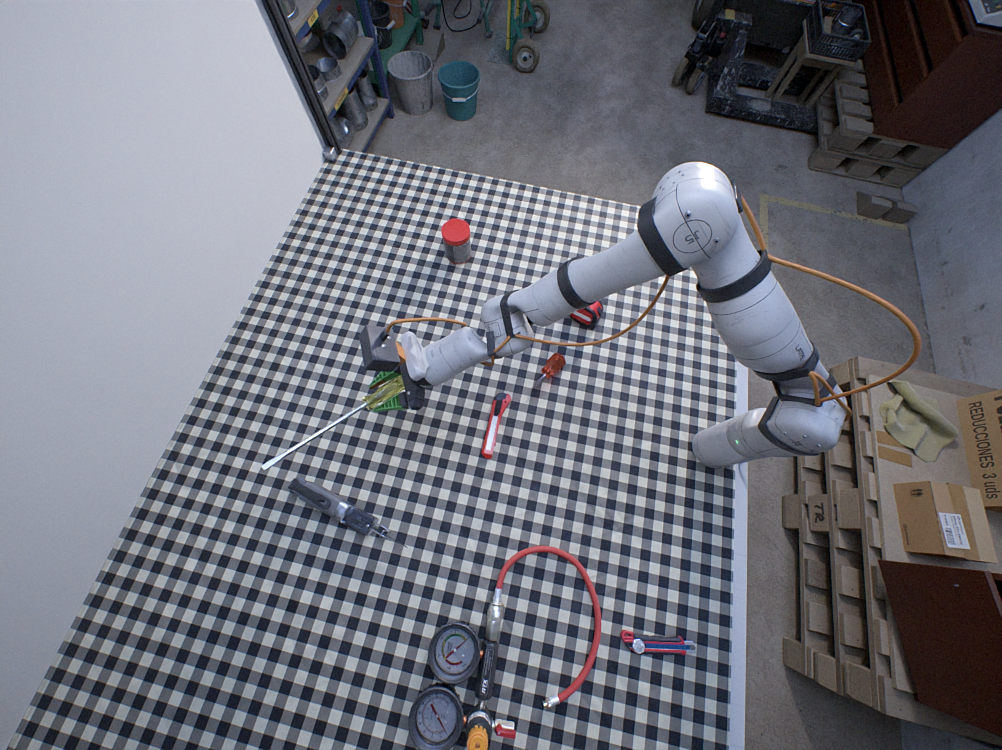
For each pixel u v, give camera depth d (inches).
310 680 27.65
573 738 26.80
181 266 30.95
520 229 42.85
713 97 96.99
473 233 42.50
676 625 29.44
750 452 27.63
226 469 32.83
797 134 99.83
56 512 25.84
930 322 79.36
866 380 56.20
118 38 23.25
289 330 37.72
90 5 21.56
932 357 77.09
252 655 28.10
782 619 59.81
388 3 95.25
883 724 55.15
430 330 38.07
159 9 25.05
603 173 92.99
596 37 112.78
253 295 39.05
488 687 26.65
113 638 28.23
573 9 117.74
